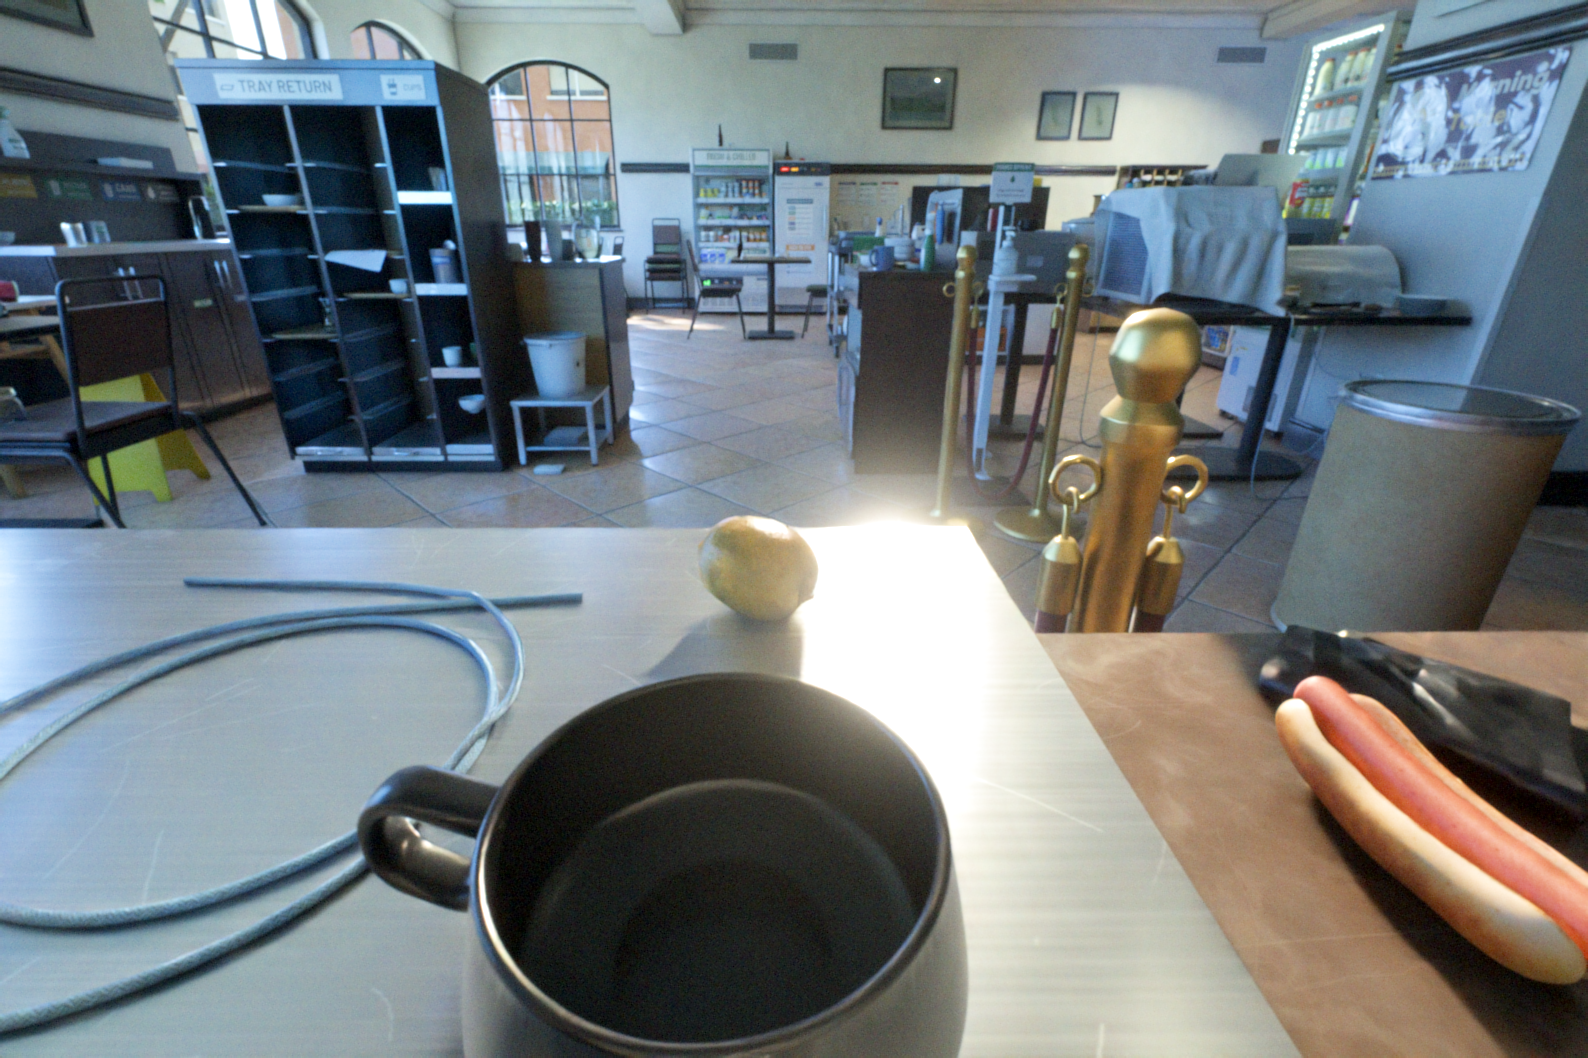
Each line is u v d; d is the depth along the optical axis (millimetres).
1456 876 230
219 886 189
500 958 115
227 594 336
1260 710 352
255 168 2763
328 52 5624
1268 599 2077
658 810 196
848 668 282
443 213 2993
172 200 4124
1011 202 2562
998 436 3626
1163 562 591
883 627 311
